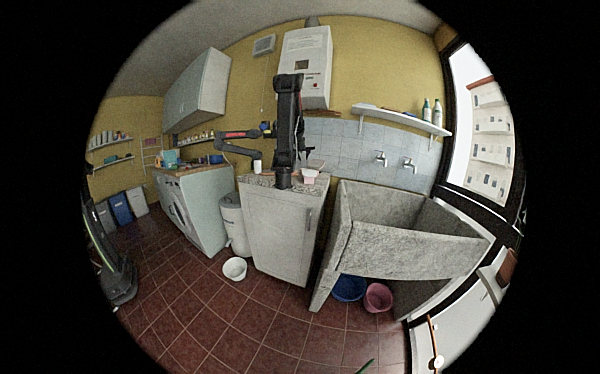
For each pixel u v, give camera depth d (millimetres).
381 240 259
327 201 940
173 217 989
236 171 1127
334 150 782
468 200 287
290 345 382
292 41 389
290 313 589
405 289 531
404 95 489
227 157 1106
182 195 629
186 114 714
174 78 714
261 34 511
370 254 283
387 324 444
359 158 748
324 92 493
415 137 563
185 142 1225
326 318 562
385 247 262
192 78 555
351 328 477
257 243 690
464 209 310
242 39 553
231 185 1088
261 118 855
